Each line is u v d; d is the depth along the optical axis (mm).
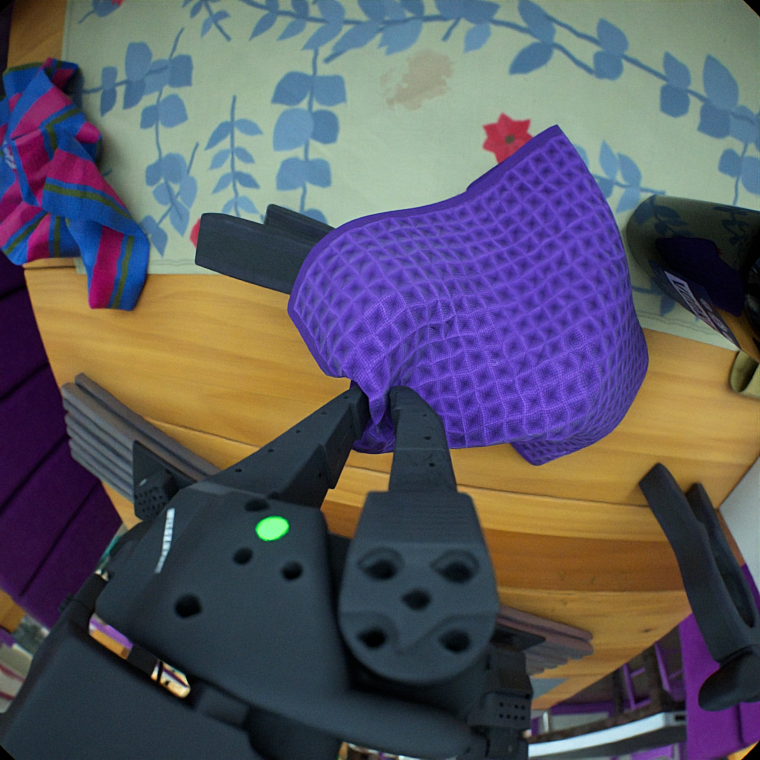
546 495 248
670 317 167
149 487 260
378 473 269
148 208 198
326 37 134
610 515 246
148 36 138
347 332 115
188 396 272
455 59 131
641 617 318
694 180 129
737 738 269
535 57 122
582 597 307
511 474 244
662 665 1376
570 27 109
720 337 163
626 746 792
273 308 218
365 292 118
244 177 180
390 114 151
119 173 188
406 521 52
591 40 110
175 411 285
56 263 237
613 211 150
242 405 263
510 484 249
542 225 136
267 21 132
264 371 243
